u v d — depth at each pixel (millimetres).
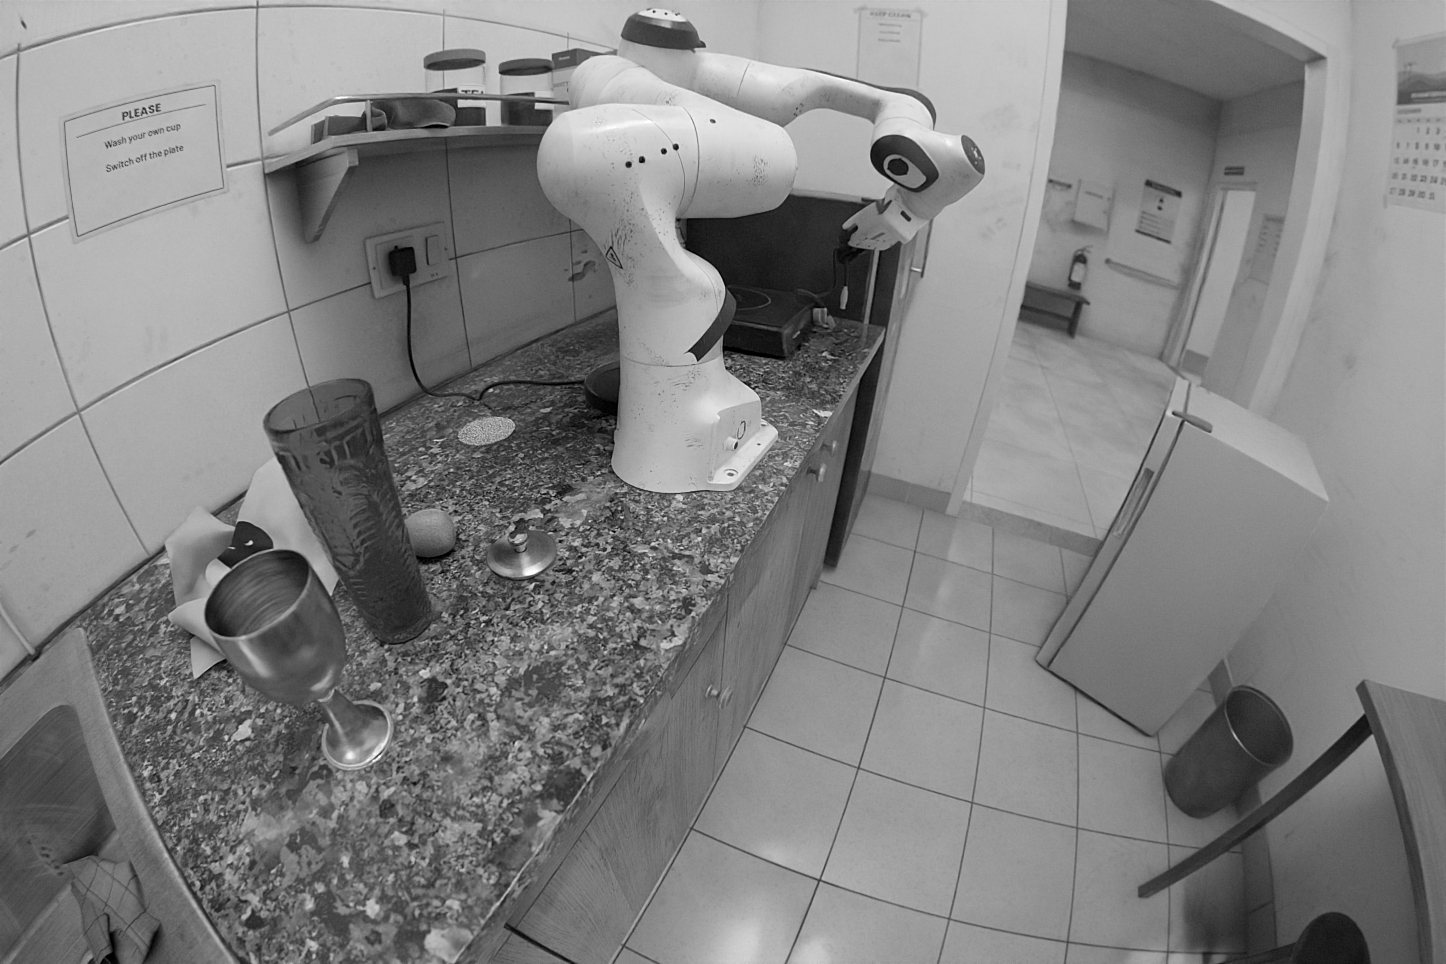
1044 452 2521
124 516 362
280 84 382
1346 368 812
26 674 213
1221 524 861
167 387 391
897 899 851
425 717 321
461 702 336
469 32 584
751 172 431
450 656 369
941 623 1528
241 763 253
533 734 322
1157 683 1064
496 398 760
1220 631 900
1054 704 1249
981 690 1310
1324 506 646
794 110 674
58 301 237
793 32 1358
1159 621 1035
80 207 226
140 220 300
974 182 669
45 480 259
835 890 878
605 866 494
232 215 404
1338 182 741
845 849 957
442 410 723
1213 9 736
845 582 1679
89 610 313
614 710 345
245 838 209
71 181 204
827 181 1594
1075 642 1251
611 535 506
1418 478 509
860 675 1366
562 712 340
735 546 501
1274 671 930
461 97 465
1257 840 703
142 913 190
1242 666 1092
